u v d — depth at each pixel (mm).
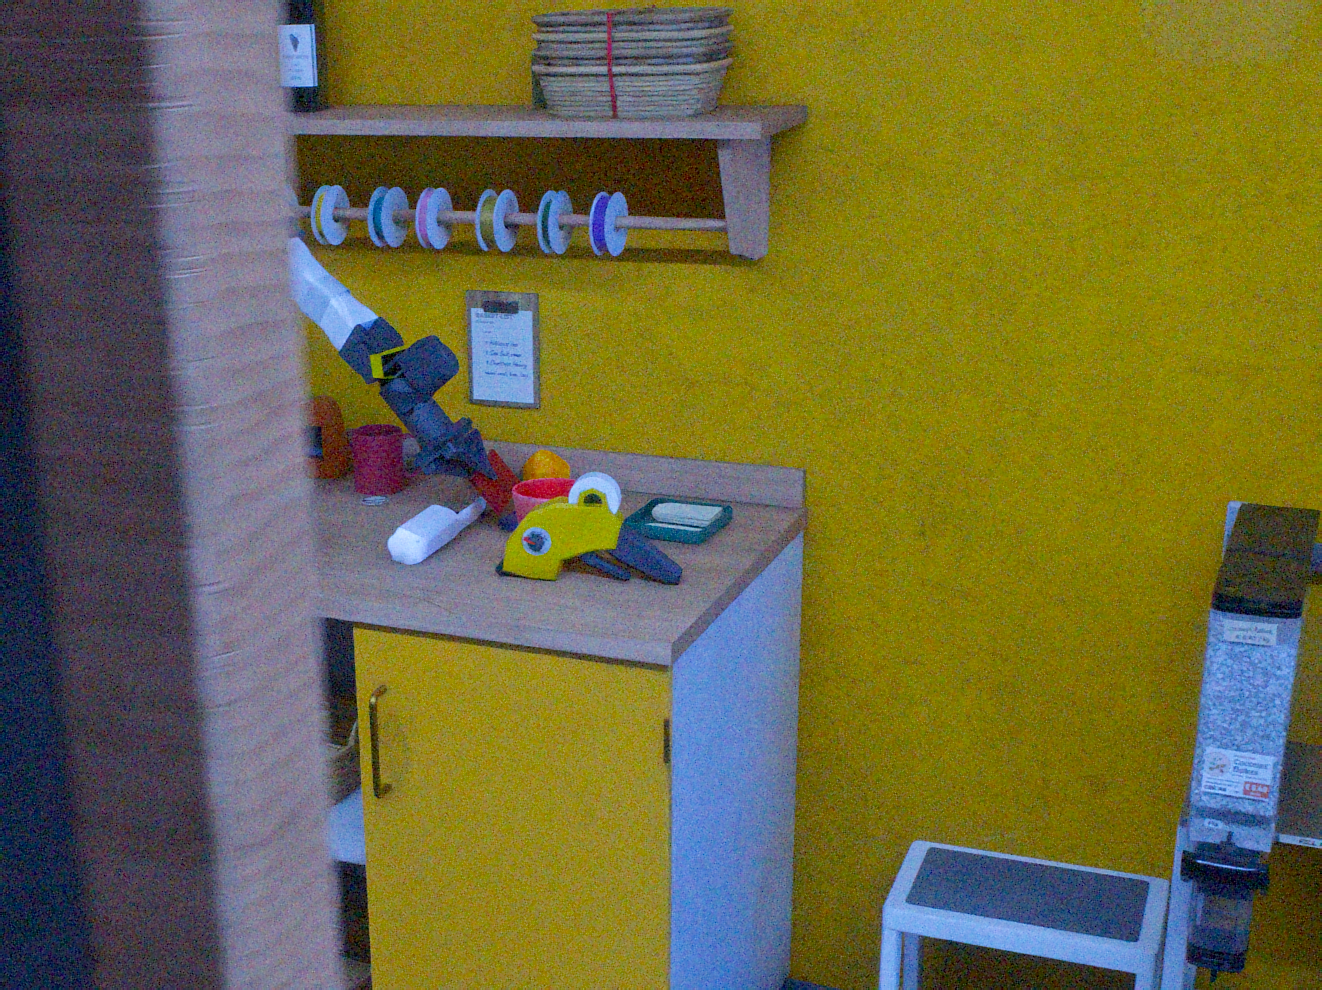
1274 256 2477
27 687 200
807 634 2950
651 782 2463
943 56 2586
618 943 2568
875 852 3016
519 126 2665
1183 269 2533
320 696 207
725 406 2892
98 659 194
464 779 2598
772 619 2795
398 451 3026
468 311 3031
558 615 2480
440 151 2975
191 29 170
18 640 198
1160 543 2660
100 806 201
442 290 3051
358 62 2991
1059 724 2810
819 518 2880
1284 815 2420
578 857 2553
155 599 188
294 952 209
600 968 2595
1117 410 2630
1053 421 2674
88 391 184
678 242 2843
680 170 2807
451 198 2992
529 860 2591
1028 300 2637
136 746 196
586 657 2448
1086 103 2522
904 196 2670
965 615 2823
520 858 2597
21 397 187
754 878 2879
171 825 197
